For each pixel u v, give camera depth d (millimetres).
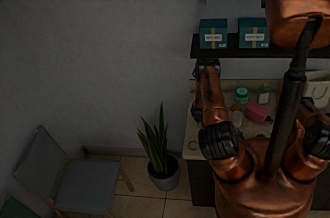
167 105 2100
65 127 2411
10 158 1716
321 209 1922
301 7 445
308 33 482
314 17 461
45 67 1984
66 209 1866
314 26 471
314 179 888
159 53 1749
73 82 2062
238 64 1718
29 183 1675
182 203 2278
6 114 1681
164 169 2272
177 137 2381
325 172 1550
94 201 1870
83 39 1747
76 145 2607
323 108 1640
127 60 1829
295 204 813
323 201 1824
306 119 893
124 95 2087
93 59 1864
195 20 1536
